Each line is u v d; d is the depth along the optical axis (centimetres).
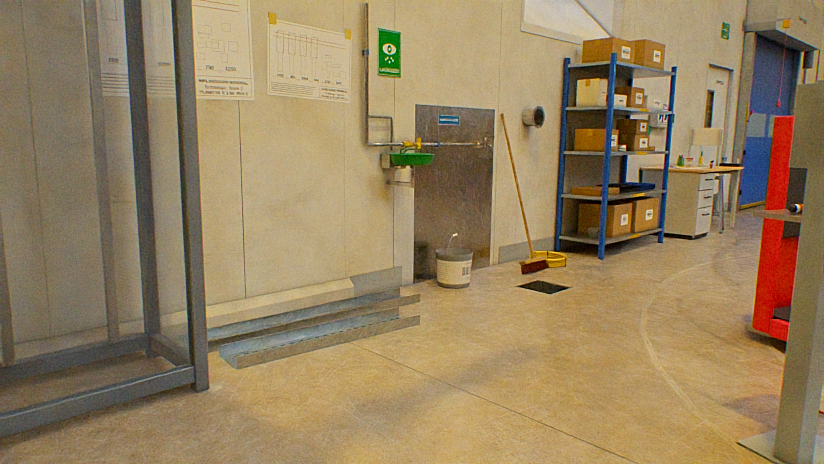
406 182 384.9
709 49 761.2
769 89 938.0
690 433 213.1
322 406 231.5
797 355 186.5
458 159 445.9
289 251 350.7
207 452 197.0
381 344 301.6
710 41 760.2
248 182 326.4
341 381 255.4
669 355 290.2
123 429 211.8
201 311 238.9
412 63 401.4
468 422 219.6
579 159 569.3
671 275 462.6
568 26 546.1
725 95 835.3
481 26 446.2
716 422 221.6
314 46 345.2
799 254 184.2
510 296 396.1
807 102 186.9
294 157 345.1
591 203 556.8
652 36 644.9
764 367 276.1
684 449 202.0
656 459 195.5
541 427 216.4
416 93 407.4
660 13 651.5
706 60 758.7
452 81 431.2
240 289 331.0
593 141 525.0
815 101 177.3
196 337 238.8
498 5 457.0
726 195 874.3
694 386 253.9
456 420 221.1
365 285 395.4
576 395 243.8
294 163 345.6
